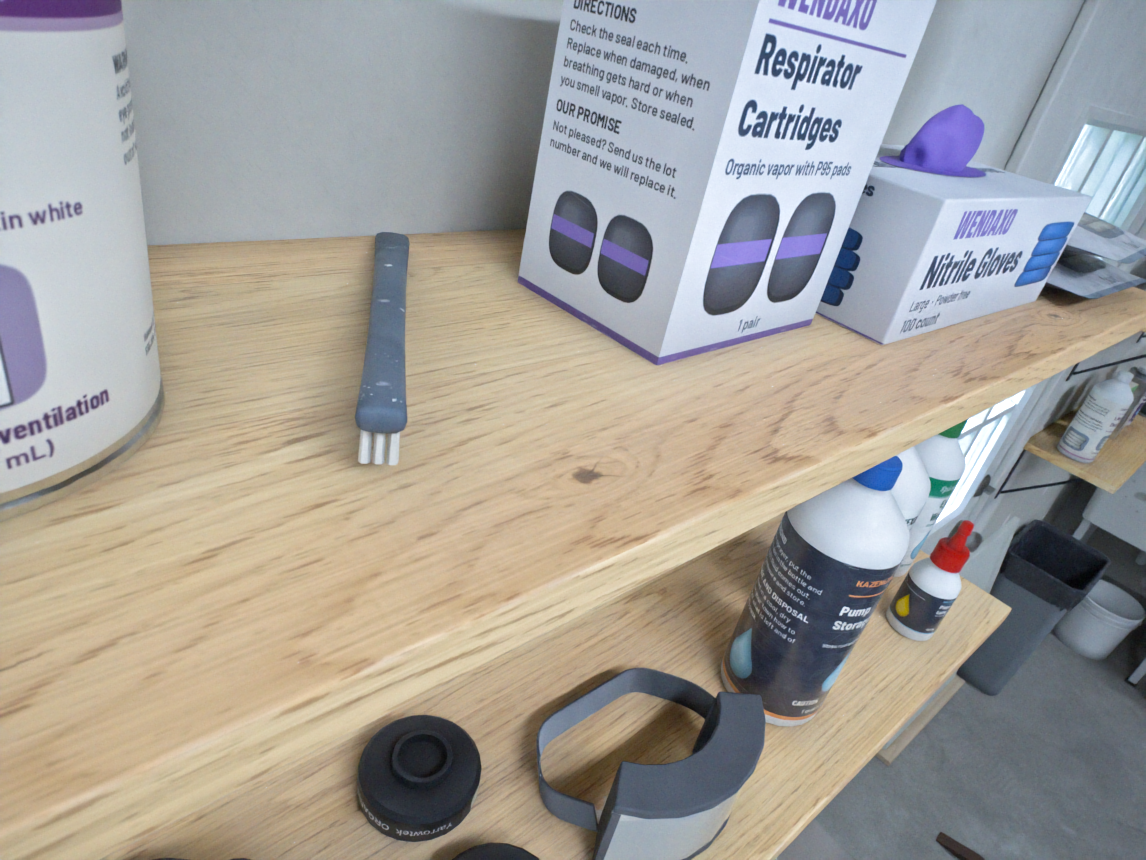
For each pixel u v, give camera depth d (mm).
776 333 361
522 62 374
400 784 460
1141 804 2409
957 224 361
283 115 312
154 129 284
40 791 115
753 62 247
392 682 155
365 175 349
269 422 212
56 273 150
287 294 287
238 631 148
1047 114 824
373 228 366
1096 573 2568
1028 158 854
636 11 267
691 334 307
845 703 626
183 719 130
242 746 134
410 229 380
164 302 261
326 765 487
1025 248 451
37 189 140
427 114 354
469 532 189
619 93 281
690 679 614
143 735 126
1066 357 450
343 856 441
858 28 279
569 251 320
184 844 429
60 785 117
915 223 352
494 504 200
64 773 118
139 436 189
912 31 307
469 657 170
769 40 247
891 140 658
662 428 256
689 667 625
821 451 266
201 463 190
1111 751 2584
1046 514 3046
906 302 369
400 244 334
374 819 451
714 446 253
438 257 357
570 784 511
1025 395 1595
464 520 192
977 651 2678
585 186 305
